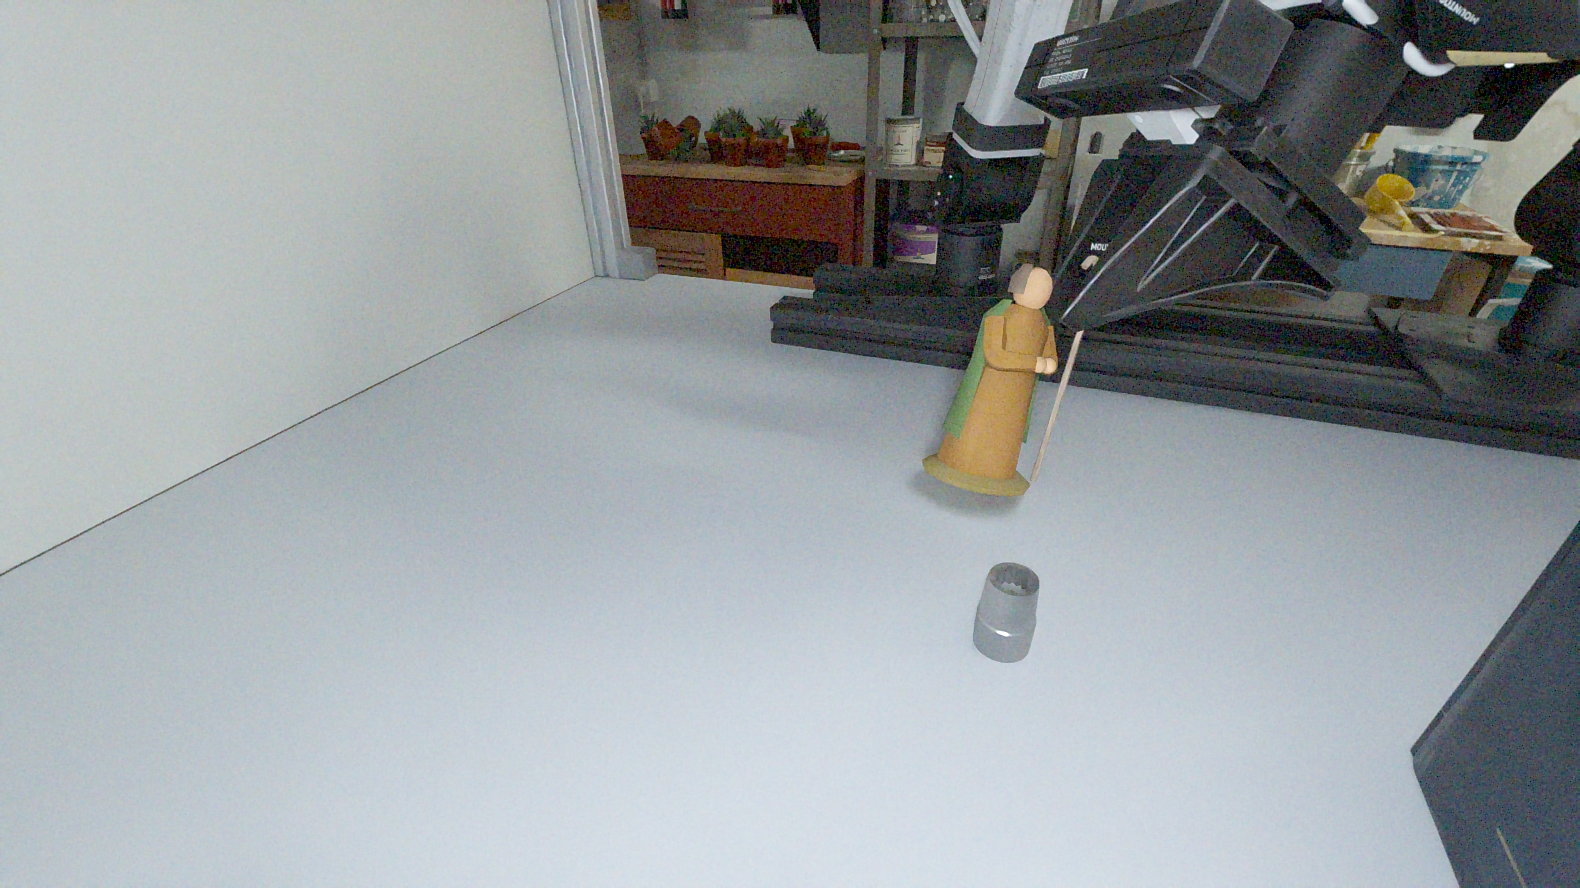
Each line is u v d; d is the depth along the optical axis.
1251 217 0.278
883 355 0.675
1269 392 0.562
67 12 0.409
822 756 0.309
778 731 0.321
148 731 0.326
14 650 0.373
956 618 0.380
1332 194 0.274
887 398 0.606
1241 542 0.428
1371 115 0.276
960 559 0.421
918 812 0.286
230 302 0.526
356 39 0.578
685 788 0.298
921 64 2.057
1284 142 0.261
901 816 0.285
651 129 2.009
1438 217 1.525
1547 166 1.609
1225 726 0.316
